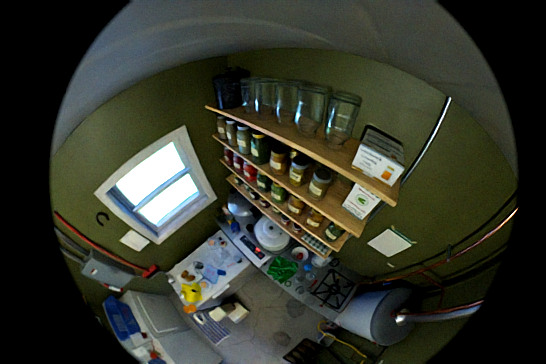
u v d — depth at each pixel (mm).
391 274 751
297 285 1051
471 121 129
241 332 1104
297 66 476
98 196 332
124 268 524
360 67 331
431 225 394
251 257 1153
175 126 693
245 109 667
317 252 872
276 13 77
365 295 837
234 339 994
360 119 453
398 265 658
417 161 349
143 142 552
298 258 1229
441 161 282
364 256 883
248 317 1303
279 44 344
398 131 370
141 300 621
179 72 511
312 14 74
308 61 433
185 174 998
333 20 80
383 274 824
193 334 831
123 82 156
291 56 457
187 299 794
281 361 765
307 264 1196
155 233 880
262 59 547
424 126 286
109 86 94
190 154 882
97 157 292
